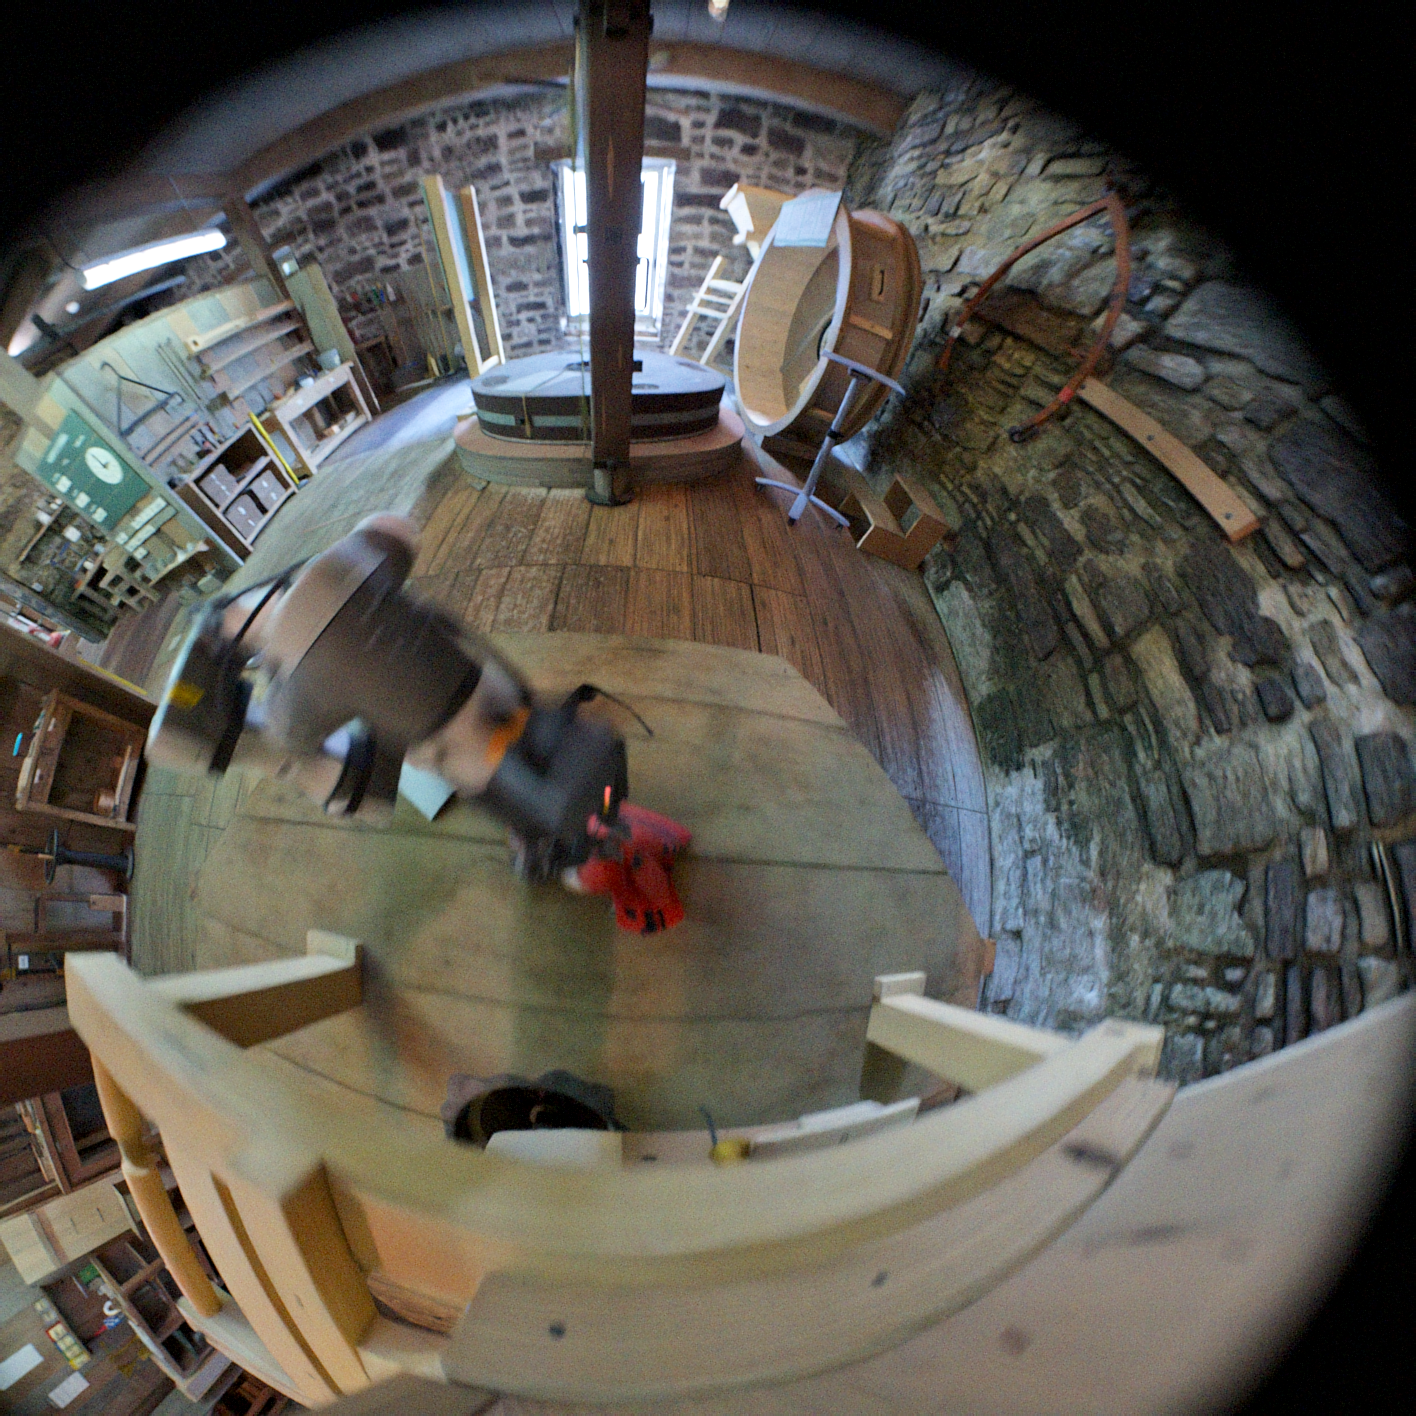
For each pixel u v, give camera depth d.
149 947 1.056
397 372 1.862
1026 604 0.792
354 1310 0.065
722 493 1.489
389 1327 0.070
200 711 0.183
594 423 0.966
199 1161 0.089
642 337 1.941
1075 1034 0.545
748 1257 0.097
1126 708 0.446
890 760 1.245
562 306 1.494
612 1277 0.095
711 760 0.591
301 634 0.097
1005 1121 0.119
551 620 1.316
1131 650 0.363
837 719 0.608
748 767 0.590
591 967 0.542
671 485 1.491
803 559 1.410
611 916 0.547
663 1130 0.498
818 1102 0.502
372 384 1.834
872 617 1.364
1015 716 1.023
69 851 0.655
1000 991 0.998
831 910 0.556
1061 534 0.469
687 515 1.445
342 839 0.566
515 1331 0.060
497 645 0.622
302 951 0.533
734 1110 0.504
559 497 1.460
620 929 0.551
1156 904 0.344
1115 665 0.447
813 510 1.499
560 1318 0.071
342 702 0.132
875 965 0.541
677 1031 0.527
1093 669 0.558
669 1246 0.101
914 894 0.560
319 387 1.077
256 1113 0.117
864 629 1.348
